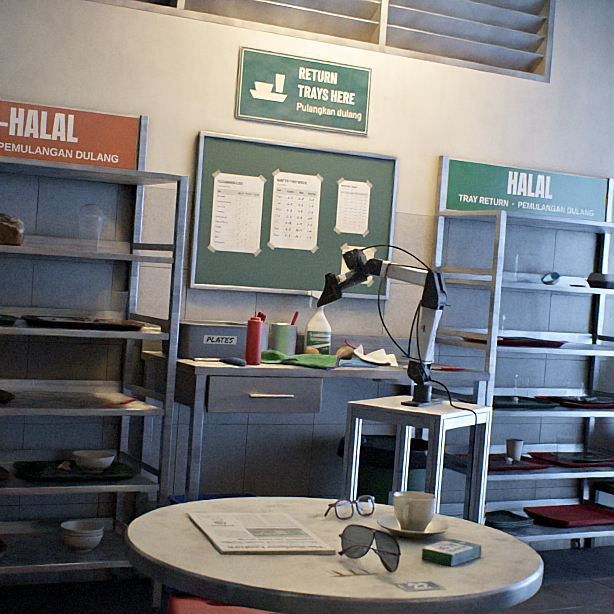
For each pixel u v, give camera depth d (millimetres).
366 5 4773
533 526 4947
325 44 4659
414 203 4911
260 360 4273
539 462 4978
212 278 4484
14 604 3993
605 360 5478
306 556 1950
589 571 5033
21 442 4193
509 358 5207
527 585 1886
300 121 4622
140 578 4442
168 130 4373
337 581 1804
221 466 4575
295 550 1959
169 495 4336
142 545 1945
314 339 4614
